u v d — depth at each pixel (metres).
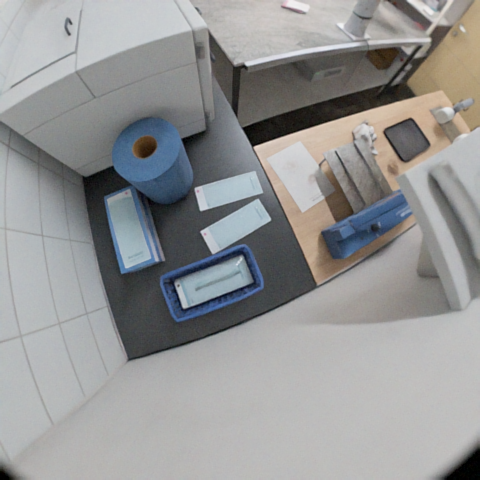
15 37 0.379
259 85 1.615
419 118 0.740
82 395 0.273
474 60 1.002
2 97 0.294
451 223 0.192
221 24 0.979
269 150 0.667
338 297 0.418
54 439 0.160
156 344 0.486
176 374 0.342
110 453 0.143
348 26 0.961
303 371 0.229
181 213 0.601
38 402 0.186
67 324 0.342
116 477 0.106
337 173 0.570
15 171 0.344
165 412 0.223
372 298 0.331
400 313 0.239
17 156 0.359
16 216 0.318
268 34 0.953
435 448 0.055
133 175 0.422
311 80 1.632
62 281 0.386
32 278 0.306
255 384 0.240
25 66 0.315
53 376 0.242
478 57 0.958
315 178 0.637
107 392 0.311
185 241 0.576
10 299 0.239
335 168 0.575
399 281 0.330
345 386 0.167
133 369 0.414
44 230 0.389
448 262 0.177
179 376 0.330
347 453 0.091
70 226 0.494
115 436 0.176
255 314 0.516
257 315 0.545
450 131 0.720
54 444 0.149
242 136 0.682
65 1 0.757
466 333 0.128
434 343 0.148
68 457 0.128
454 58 1.162
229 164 0.650
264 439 0.138
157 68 0.384
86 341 0.369
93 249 0.559
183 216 0.598
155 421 0.205
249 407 0.195
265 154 0.662
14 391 0.163
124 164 0.431
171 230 0.585
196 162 0.651
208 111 0.611
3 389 0.149
